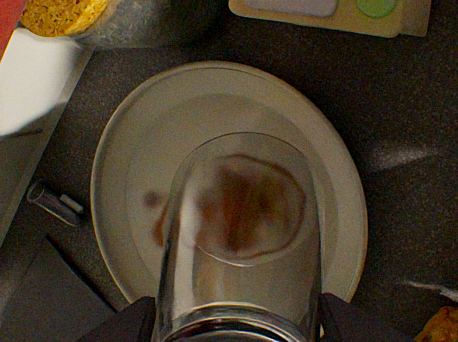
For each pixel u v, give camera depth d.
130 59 0.406
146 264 0.426
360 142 0.342
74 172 0.451
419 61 0.317
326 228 0.355
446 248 0.329
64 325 0.483
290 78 0.355
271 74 0.338
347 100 0.341
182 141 0.392
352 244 0.343
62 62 0.409
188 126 0.387
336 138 0.325
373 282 0.354
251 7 0.257
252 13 0.259
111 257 0.425
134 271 0.426
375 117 0.335
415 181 0.331
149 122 0.400
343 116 0.344
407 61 0.320
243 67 0.343
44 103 0.427
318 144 0.346
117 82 0.415
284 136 0.357
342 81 0.340
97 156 0.407
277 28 0.352
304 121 0.345
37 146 0.458
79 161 0.446
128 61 0.407
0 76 0.362
